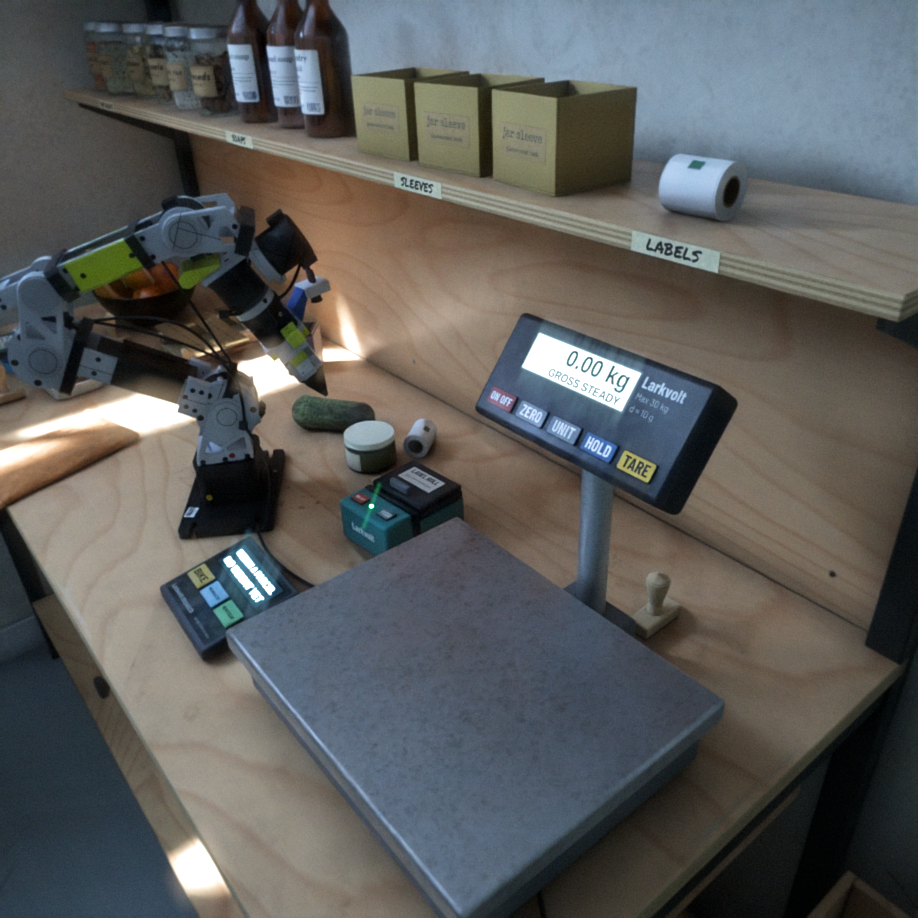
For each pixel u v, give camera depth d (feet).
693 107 2.910
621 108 2.497
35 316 3.190
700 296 3.024
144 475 4.114
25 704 6.774
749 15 2.635
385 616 2.694
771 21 2.587
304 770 2.548
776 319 2.809
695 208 2.188
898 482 2.669
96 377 3.389
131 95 5.221
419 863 1.946
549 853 1.985
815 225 2.128
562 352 2.466
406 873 2.164
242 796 2.476
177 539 3.630
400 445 4.270
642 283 3.219
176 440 4.414
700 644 2.946
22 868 5.511
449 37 3.763
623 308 3.345
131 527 3.725
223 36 4.056
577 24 3.176
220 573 3.252
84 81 5.892
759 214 2.240
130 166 6.307
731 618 3.056
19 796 6.004
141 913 5.212
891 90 2.386
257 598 3.096
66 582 3.400
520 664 2.485
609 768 2.152
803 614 3.058
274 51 3.638
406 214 4.316
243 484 3.748
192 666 2.954
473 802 2.081
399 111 2.985
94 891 5.351
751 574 3.268
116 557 3.534
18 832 5.748
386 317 4.853
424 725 2.299
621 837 2.310
